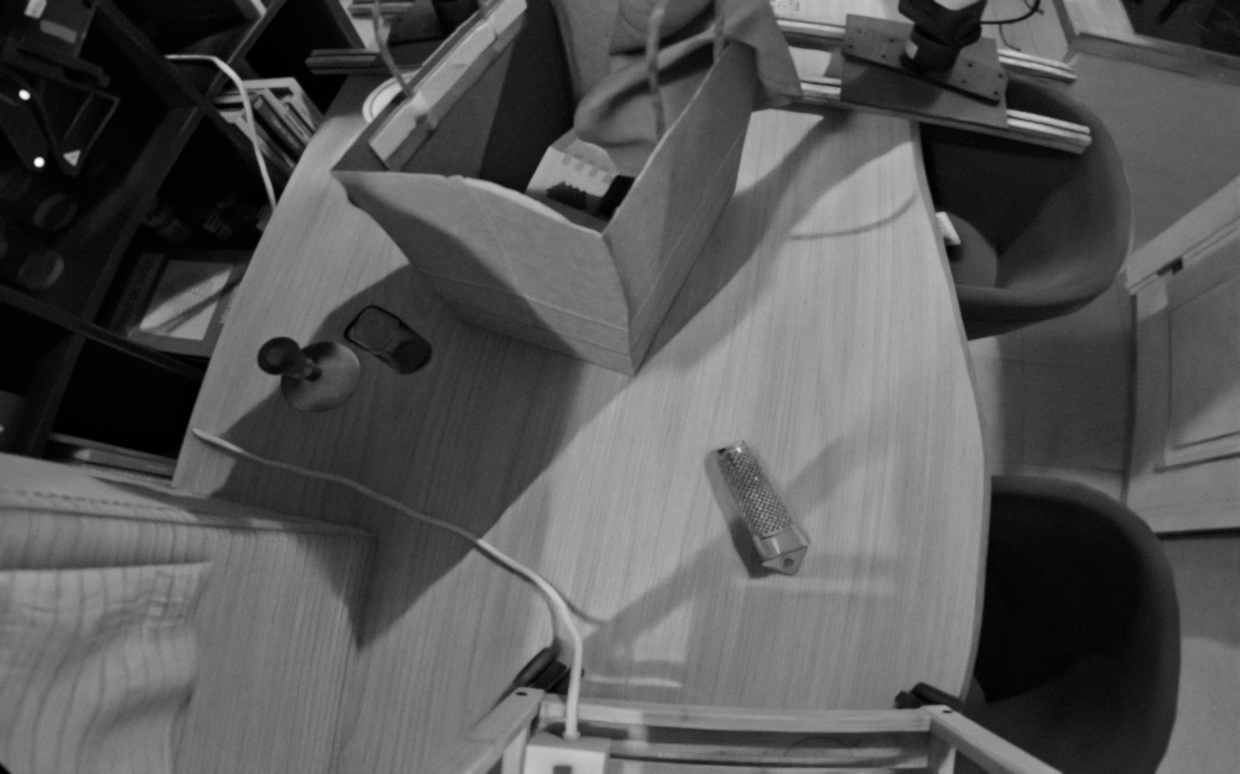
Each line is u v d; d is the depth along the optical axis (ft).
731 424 2.050
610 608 1.869
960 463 1.975
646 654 1.817
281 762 1.389
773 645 1.811
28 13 1.129
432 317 2.217
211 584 1.160
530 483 2.009
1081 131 2.309
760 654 1.803
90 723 0.795
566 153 1.700
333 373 2.117
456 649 1.835
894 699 1.655
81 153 1.371
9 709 0.672
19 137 1.322
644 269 1.479
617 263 1.274
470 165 1.735
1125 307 5.763
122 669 0.866
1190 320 4.699
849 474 1.981
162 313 3.059
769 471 1.995
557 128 2.151
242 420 2.113
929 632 1.799
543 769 1.370
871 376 2.086
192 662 1.044
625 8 1.390
